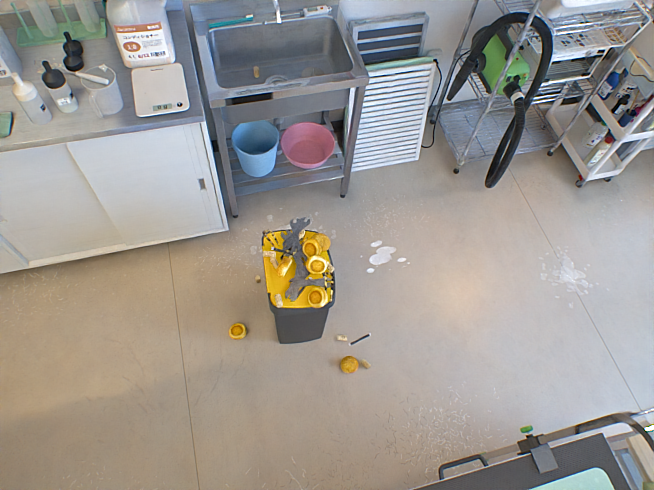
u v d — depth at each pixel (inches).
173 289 86.91
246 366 81.05
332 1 77.98
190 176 74.26
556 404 80.98
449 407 79.73
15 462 72.22
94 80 64.24
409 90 90.62
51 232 78.35
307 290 67.98
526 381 82.56
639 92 86.83
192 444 74.81
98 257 89.09
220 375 80.09
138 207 77.53
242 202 96.68
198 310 85.29
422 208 98.48
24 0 66.84
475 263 93.04
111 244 85.61
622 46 84.51
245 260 90.53
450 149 106.46
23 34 68.25
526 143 108.58
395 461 75.31
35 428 74.62
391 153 100.86
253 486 72.51
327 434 76.63
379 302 88.00
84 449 73.60
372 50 86.71
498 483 46.60
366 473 74.25
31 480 71.22
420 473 74.69
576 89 110.55
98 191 71.83
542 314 88.72
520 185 102.77
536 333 86.86
